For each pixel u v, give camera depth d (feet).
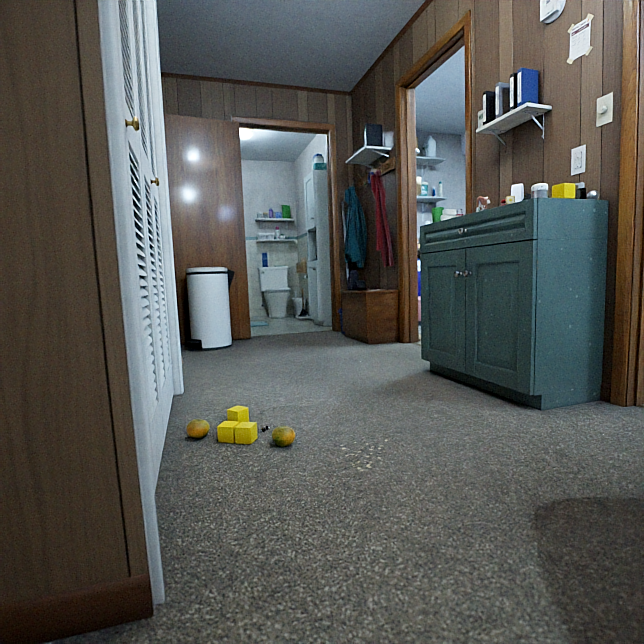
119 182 2.083
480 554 2.687
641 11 4.839
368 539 2.894
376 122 11.900
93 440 2.104
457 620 2.171
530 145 6.628
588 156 5.667
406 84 10.307
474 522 3.041
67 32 1.890
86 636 2.138
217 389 7.121
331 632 2.129
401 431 4.898
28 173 1.901
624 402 5.415
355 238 12.990
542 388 5.383
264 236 20.752
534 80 6.288
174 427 5.305
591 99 5.550
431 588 2.409
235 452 4.465
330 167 13.556
